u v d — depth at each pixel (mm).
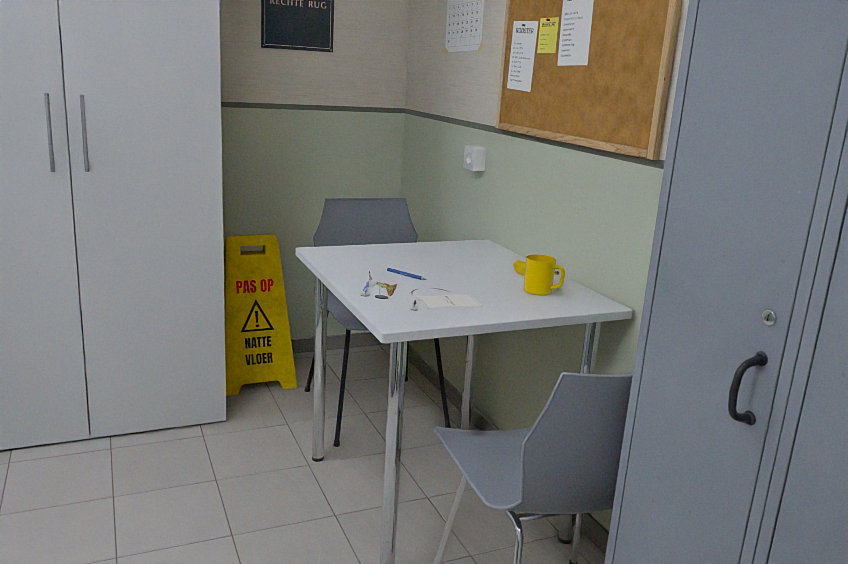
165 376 2570
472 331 1733
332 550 2043
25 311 2330
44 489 2240
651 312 1212
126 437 2568
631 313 1918
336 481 2379
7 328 2323
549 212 2272
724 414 1077
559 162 2207
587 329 1959
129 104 2284
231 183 3069
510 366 2549
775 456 999
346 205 2843
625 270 1957
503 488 1554
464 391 2665
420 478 2427
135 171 2345
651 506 1236
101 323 2434
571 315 1843
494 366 2655
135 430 2581
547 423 1328
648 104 1816
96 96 2241
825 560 936
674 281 1155
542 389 2368
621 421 1351
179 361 2576
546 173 2274
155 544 2022
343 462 2495
